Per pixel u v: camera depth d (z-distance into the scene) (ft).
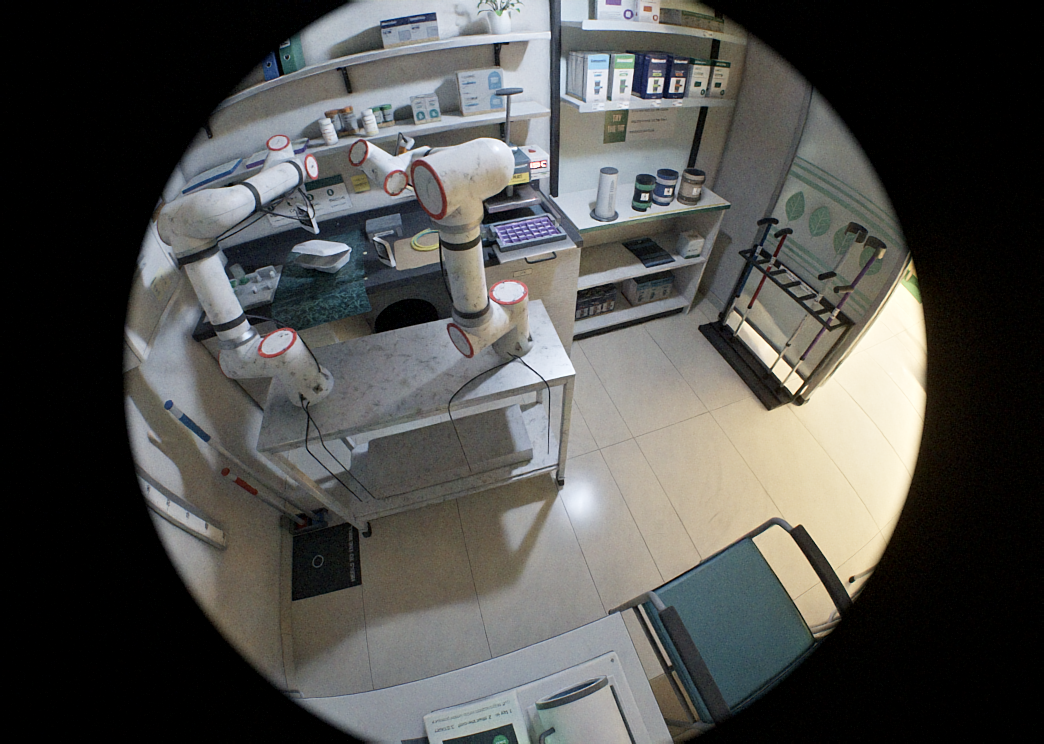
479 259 2.643
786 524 3.099
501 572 4.910
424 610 4.598
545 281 5.451
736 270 7.471
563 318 6.170
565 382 3.663
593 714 1.702
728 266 7.669
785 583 4.511
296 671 3.992
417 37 3.738
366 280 4.632
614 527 5.253
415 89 4.621
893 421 6.046
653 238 7.680
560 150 5.871
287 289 4.617
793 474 5.585
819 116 4.446
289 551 5.054
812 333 5.913
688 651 2.441
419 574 4.913
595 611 4.525
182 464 3.441
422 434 5.244
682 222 7.451
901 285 8.999
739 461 5.821
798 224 5.594
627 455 6.017
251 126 4.183
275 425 3.303
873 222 4.258
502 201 5.127
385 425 3.388
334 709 2.083
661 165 6.618
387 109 4.445
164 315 2.984
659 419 6.452
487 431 5.233
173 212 2.225
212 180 3.958
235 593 3.592
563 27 4.480
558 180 6.154
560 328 6.333
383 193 5.554
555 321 6.162
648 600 2.959
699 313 8.295
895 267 4.072
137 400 2.919
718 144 6.653
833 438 5.955
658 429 6.323
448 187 2.050
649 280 7.588
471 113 4.664
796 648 2.790
